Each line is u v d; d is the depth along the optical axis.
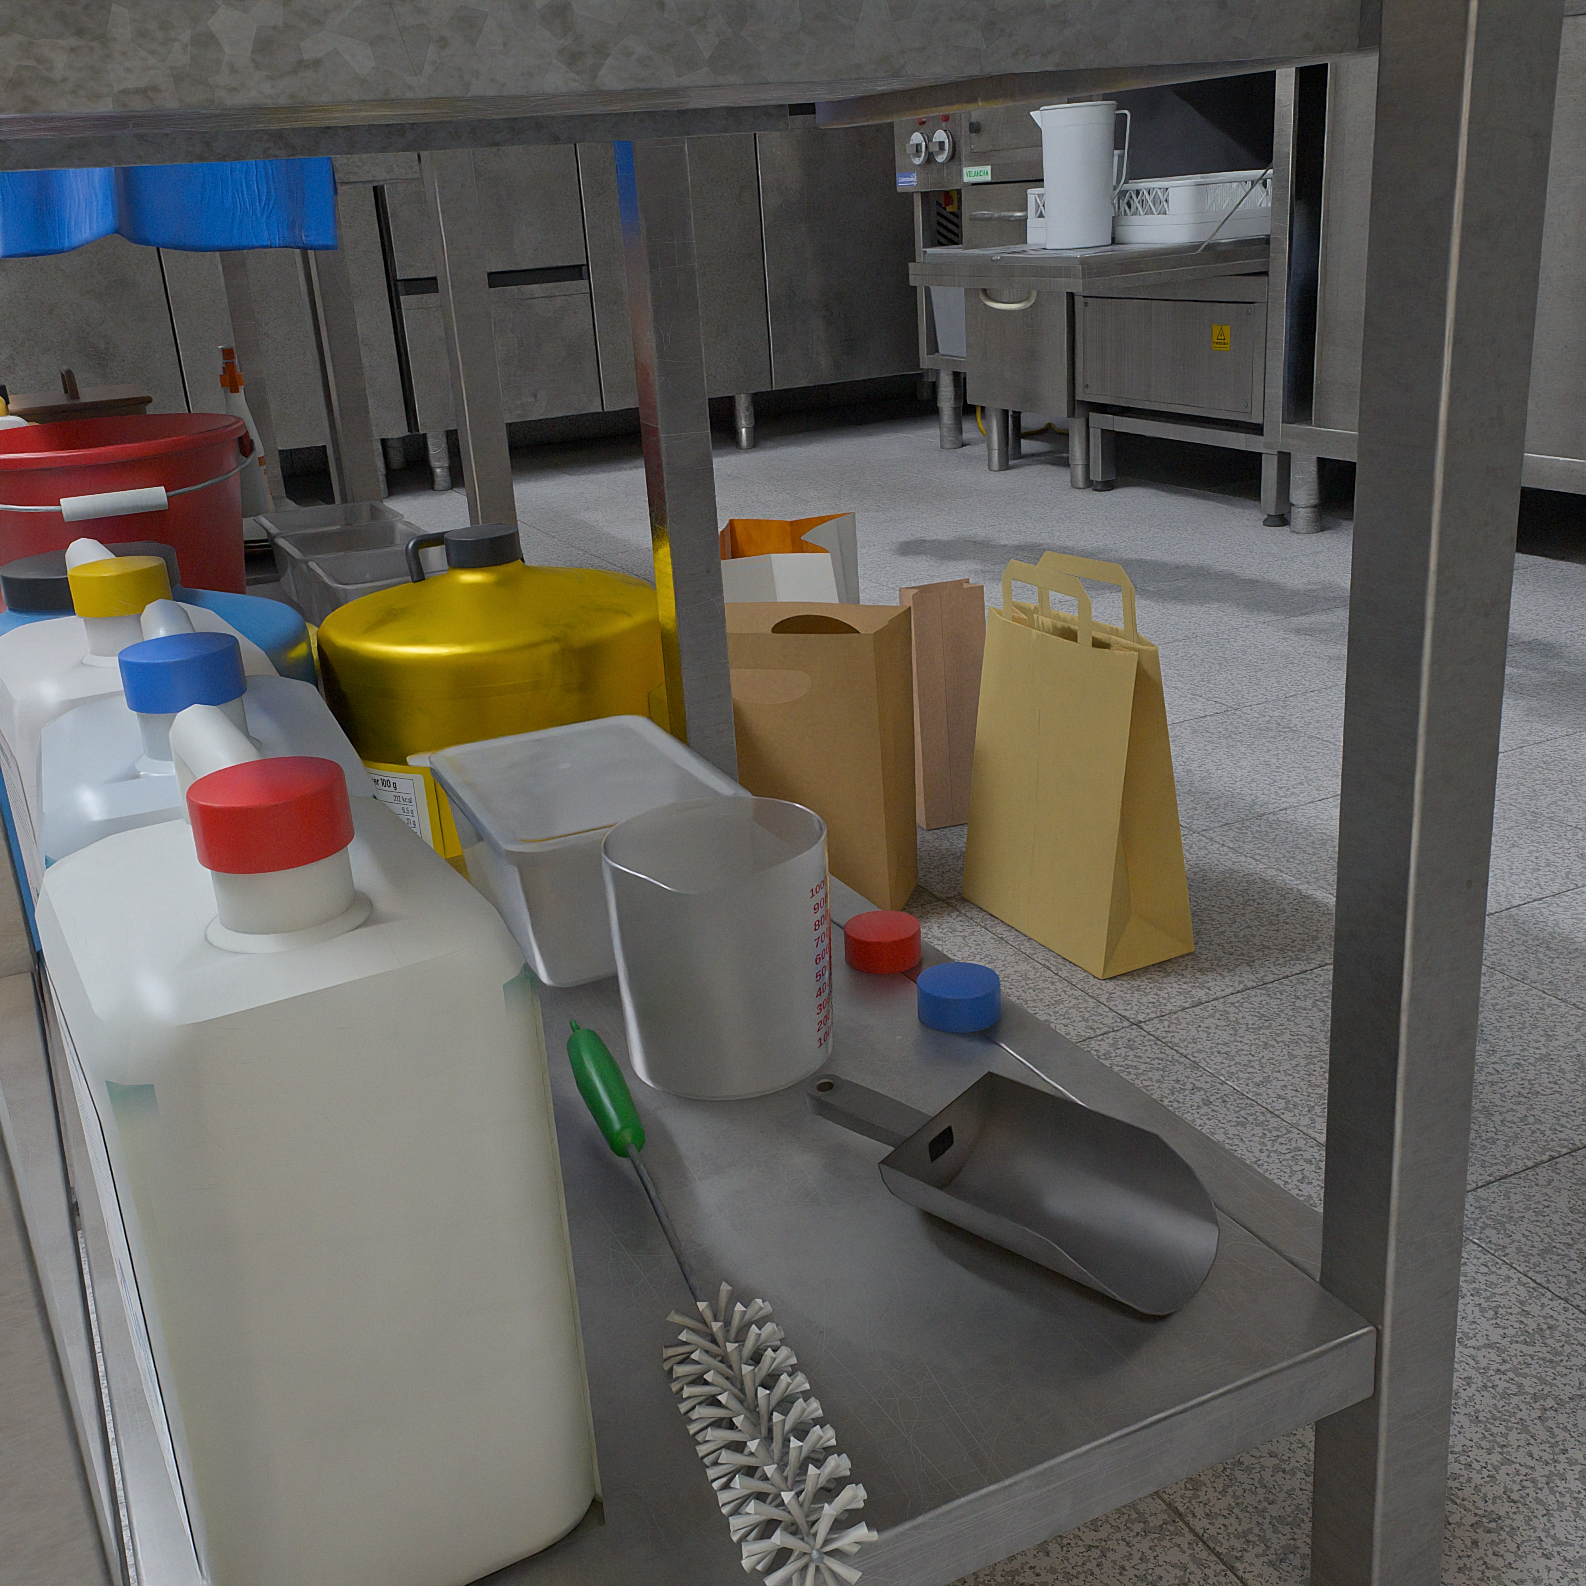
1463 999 0.657
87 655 0.890
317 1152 0.520
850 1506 0.599
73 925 0.568
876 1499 0.624
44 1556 0.465
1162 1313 0.706
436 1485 0.574
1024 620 1.519
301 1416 0.542
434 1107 0.536
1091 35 0.527
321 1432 0.547
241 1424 0.534
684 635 1.264
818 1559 0.574
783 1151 0.850
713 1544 0.609
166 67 0.421
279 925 0.523
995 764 1.554
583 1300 0.747
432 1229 0.547
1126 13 0.530
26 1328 0.445
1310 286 2.974
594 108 0.805
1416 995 0.645
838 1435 0.656
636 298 1.199
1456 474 0.580
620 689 1.361
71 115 0.619
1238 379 3.075
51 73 0.411
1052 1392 0.671
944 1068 0.918
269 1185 0.516
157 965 0.517
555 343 4.109
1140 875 1.463
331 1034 0.513
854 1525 0.613
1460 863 0.635
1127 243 3.046
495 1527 0.591
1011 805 1.538
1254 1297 0.718
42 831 0.685
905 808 1.612
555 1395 0.591
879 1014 0.982
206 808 0.510
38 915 0.614
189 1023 0.496
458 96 0.452
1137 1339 0.698
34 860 0.920
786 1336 0.714
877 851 1.554
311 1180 0.522
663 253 1.177
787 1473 0.607
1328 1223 0.712
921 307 4.192
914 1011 0.982
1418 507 0.587
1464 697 0.611
